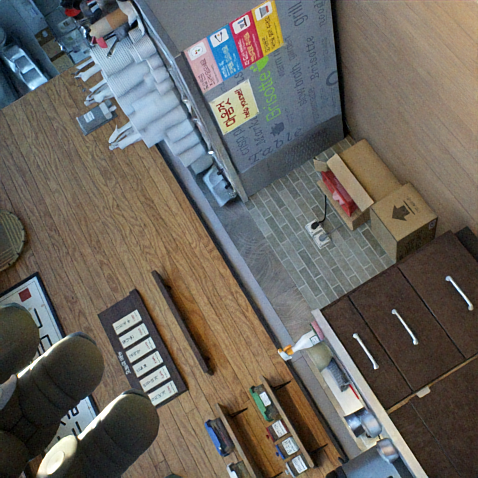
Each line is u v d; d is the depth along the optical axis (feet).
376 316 9.316
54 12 29.807
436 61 7.594
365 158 12.023
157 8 8.945
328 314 9.475
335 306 9.497
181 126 11.989
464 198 9.247
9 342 0.593
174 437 11.516
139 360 12.150
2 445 0.627
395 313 9.161
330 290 12.040
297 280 12.247
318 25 9.611
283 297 12.179
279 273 12.376
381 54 9.056
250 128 10.964
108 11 9.466
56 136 14.595
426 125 9.004
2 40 28.220
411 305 9.270
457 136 8.250
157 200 13.417
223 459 11.203
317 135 12.370
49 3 29.278
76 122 14.624
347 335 9.302
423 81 8.258
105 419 0.669
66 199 13.902
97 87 14.678
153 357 12.060
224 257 12.618
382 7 8.139
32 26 29.821
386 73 9.289
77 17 9.833
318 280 12.163
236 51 9.138
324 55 10.320
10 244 13.752
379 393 8.912
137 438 0.661
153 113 11.132
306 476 10.812
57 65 30.524
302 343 9.872
